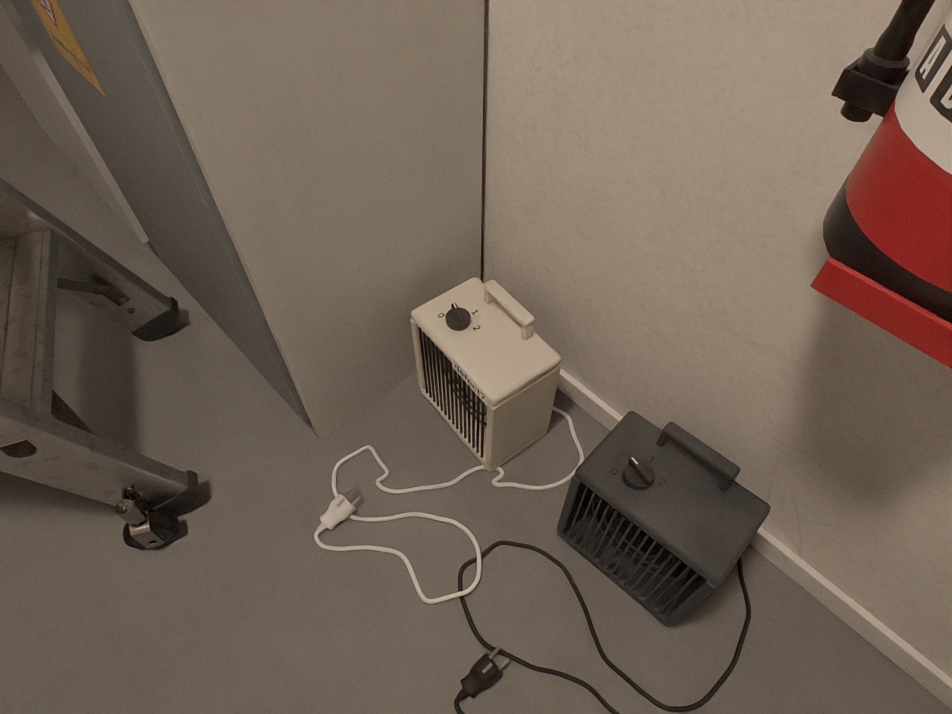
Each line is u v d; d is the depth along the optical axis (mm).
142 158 748
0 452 699
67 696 794
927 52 319
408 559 905
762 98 535
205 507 953
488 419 854
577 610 861
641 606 865
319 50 589
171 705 789
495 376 830
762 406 749
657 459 755
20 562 900
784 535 861
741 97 548
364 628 846
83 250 960
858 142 496
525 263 962
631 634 842
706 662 821
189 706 788
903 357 573
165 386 1091
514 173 854
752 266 643
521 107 768
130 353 1136
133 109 631
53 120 1152
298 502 958
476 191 906
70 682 804
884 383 604
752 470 833
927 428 596
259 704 790
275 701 792
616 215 751
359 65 631
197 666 816
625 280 807
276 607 863
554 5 643
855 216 373
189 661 820
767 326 674
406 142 745
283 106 599
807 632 844
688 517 709
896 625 792
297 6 548
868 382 617
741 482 866
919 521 668
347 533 928
